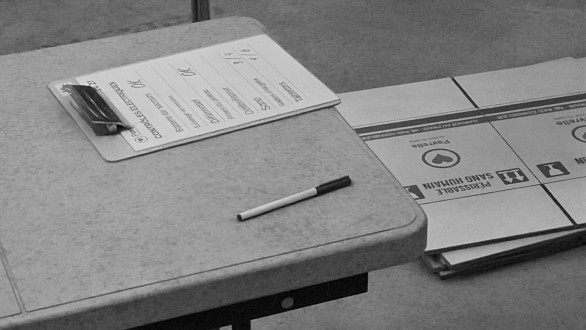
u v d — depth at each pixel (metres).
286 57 1.894
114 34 3.672
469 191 2.890
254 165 1.661
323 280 1.526
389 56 3.543
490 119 3.148
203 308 1.485
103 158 1.679
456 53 3.553
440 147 3.045
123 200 1.598
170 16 3.763
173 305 1.468
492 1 3.820
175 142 1.704
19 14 3.786
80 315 1.431
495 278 2.720
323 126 1.739
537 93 3.252
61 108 1.787
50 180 1.638
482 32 3.656
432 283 2.708
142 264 1.489
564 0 3.820
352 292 1.595
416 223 1.553
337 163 1.663
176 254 1.504
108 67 1.884
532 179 2.927
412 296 2.673
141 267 1.485
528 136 3.081
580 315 2.616
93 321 1.441
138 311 1.456
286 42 3.619
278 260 1.497
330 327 2.594
